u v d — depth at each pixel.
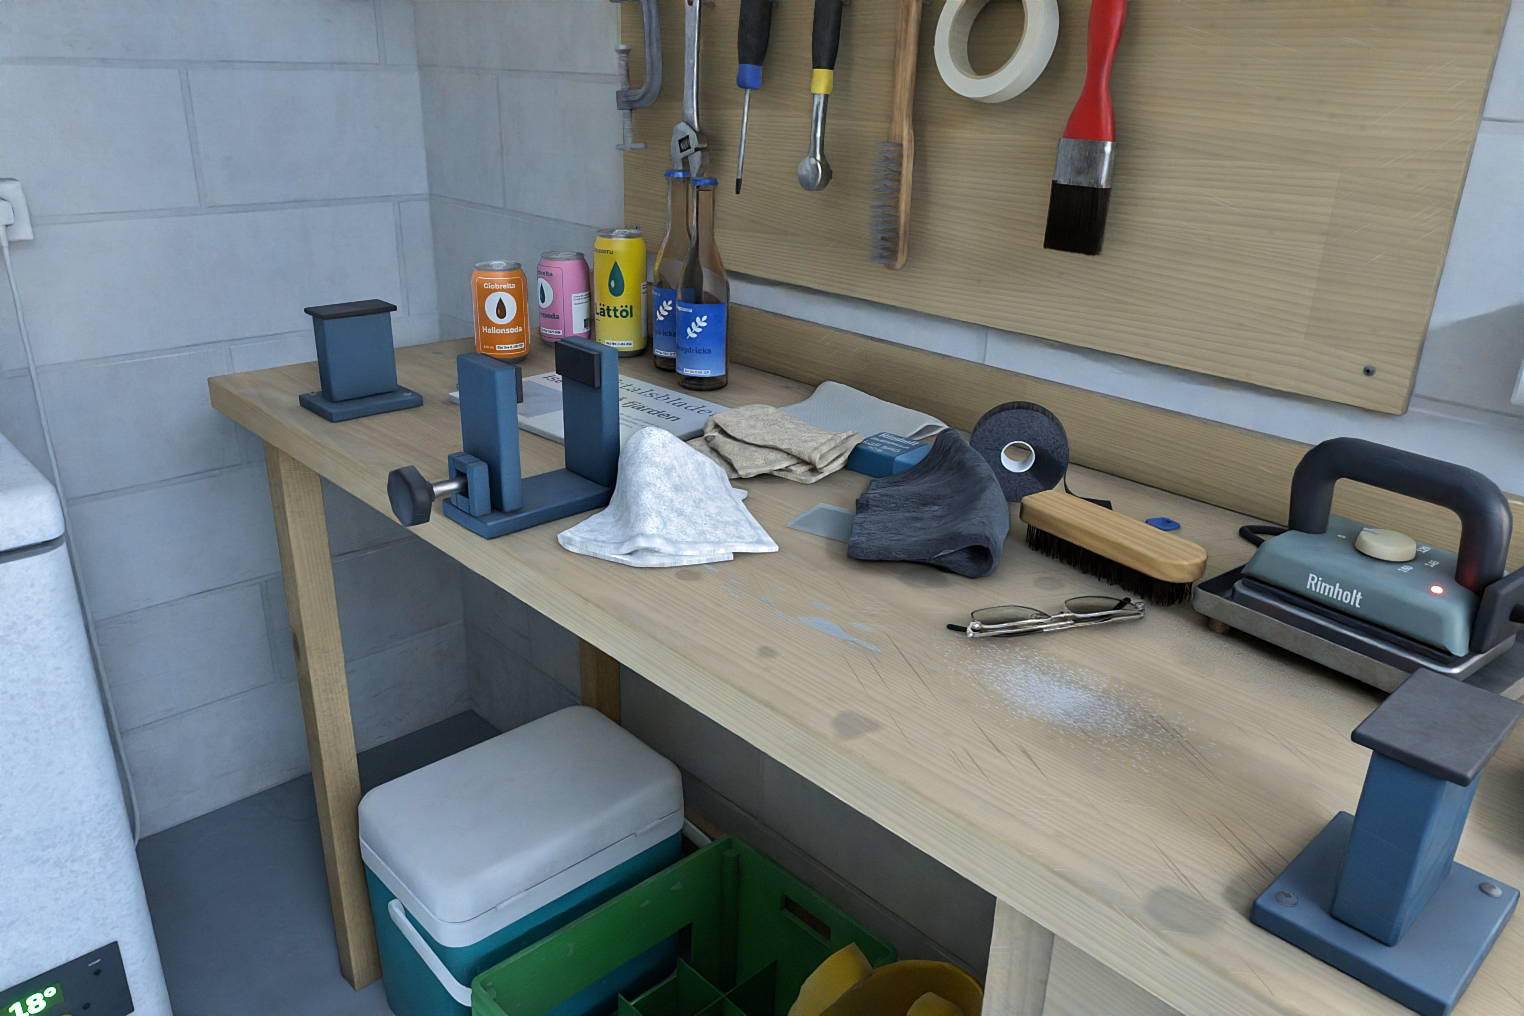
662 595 0.786
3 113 1.452
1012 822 0.561
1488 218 0.798
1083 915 0.522
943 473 0.931
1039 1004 0.612
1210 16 0.888
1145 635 0.750
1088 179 0.950
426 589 2.107
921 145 1.118
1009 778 0.595
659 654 0.729
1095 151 0.941
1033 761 0.611
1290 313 0.899
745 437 1.030
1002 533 0.830
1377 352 0.859
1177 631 0.757
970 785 0.589
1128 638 0.746
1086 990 0.567
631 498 0.858
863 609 0.774
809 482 0.998
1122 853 0.541
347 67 1.731
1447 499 0.664
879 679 0.687
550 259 1.392
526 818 1.407
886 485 0.973
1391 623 0.673
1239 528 0.932
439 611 2.141
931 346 1.188
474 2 1.648
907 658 0.712
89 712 1.118
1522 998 0.463
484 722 2.218
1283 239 0.889
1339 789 0.595
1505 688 0.672
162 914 1.705
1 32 1.426
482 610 2.117
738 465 0.998
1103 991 0.559
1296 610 0.717
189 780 1.893
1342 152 0.843
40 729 1.087
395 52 1.775
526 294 1.343
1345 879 0.476
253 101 1.653
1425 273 0.823
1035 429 0.945
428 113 1.819
